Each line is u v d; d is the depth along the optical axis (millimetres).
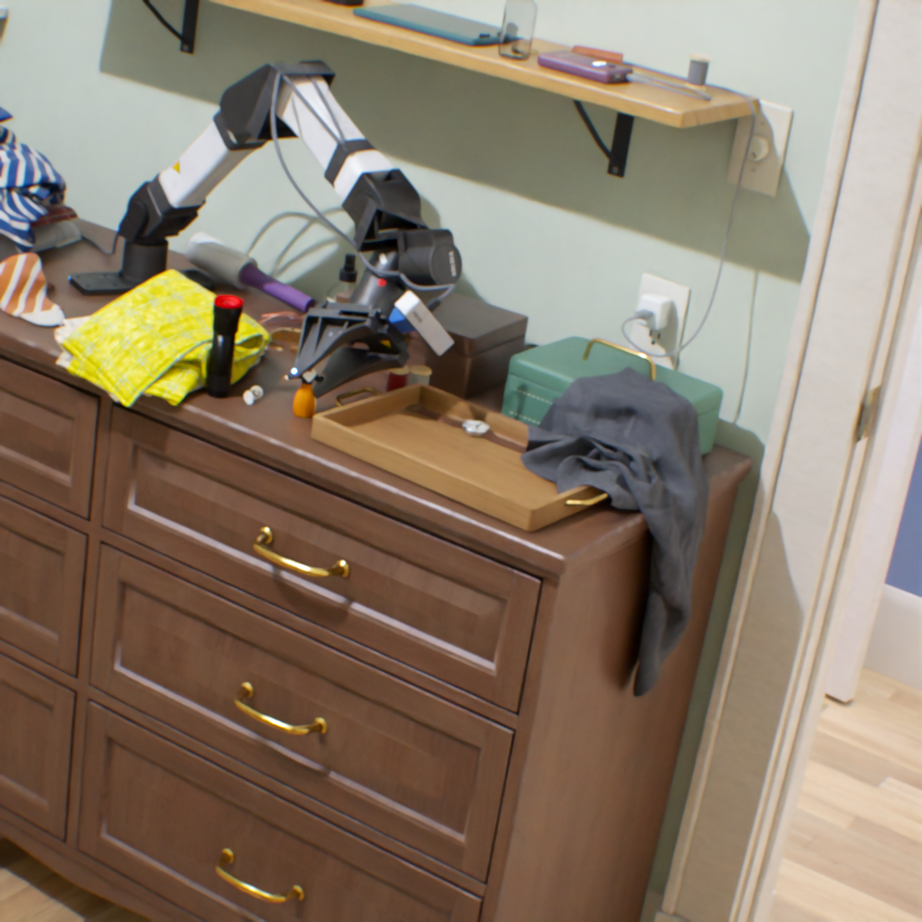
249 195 2953
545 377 2502
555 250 2693
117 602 2630
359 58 2783
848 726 3825
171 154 3015
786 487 2577
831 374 2500
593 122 2609
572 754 2441
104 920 2921
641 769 2658
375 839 2491
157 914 2759
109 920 2923
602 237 2648
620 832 2675
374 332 2409
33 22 3100
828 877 3321
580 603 2306
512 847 2386
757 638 2659
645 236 2613
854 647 3847
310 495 2400
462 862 2421
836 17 2386
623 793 2633
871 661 4058
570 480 2359
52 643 2721
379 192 2445
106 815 2763
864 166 2402
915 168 2384
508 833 2372
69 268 2872
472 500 2284
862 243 2430
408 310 2380
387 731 2434
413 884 2474
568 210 2666
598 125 2607
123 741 2693
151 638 2613
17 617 2754
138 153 3050
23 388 2623
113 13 3006
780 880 3292
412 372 2559
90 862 2801
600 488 2310
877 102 2370
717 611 2702
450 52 2454
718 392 2524
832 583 2634
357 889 2532
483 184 2727
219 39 2908
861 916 3224
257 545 2415
